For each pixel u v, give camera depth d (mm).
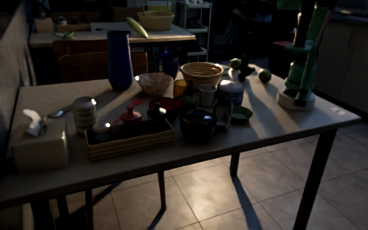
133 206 1616
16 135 716
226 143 884
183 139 894
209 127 833
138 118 802
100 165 762
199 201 1671
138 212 1579
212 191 1751
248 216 1588
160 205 1631
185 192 1733
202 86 1121
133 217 1546
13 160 768
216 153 857
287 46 760
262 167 1988
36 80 1990
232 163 1860
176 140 887
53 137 715
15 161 699
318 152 1187
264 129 974
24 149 691
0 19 1087
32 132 704
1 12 1135
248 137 922
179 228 1494
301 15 724
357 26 2593
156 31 2375
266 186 1815
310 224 1563
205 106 1102
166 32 2358
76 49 1749
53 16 2605
